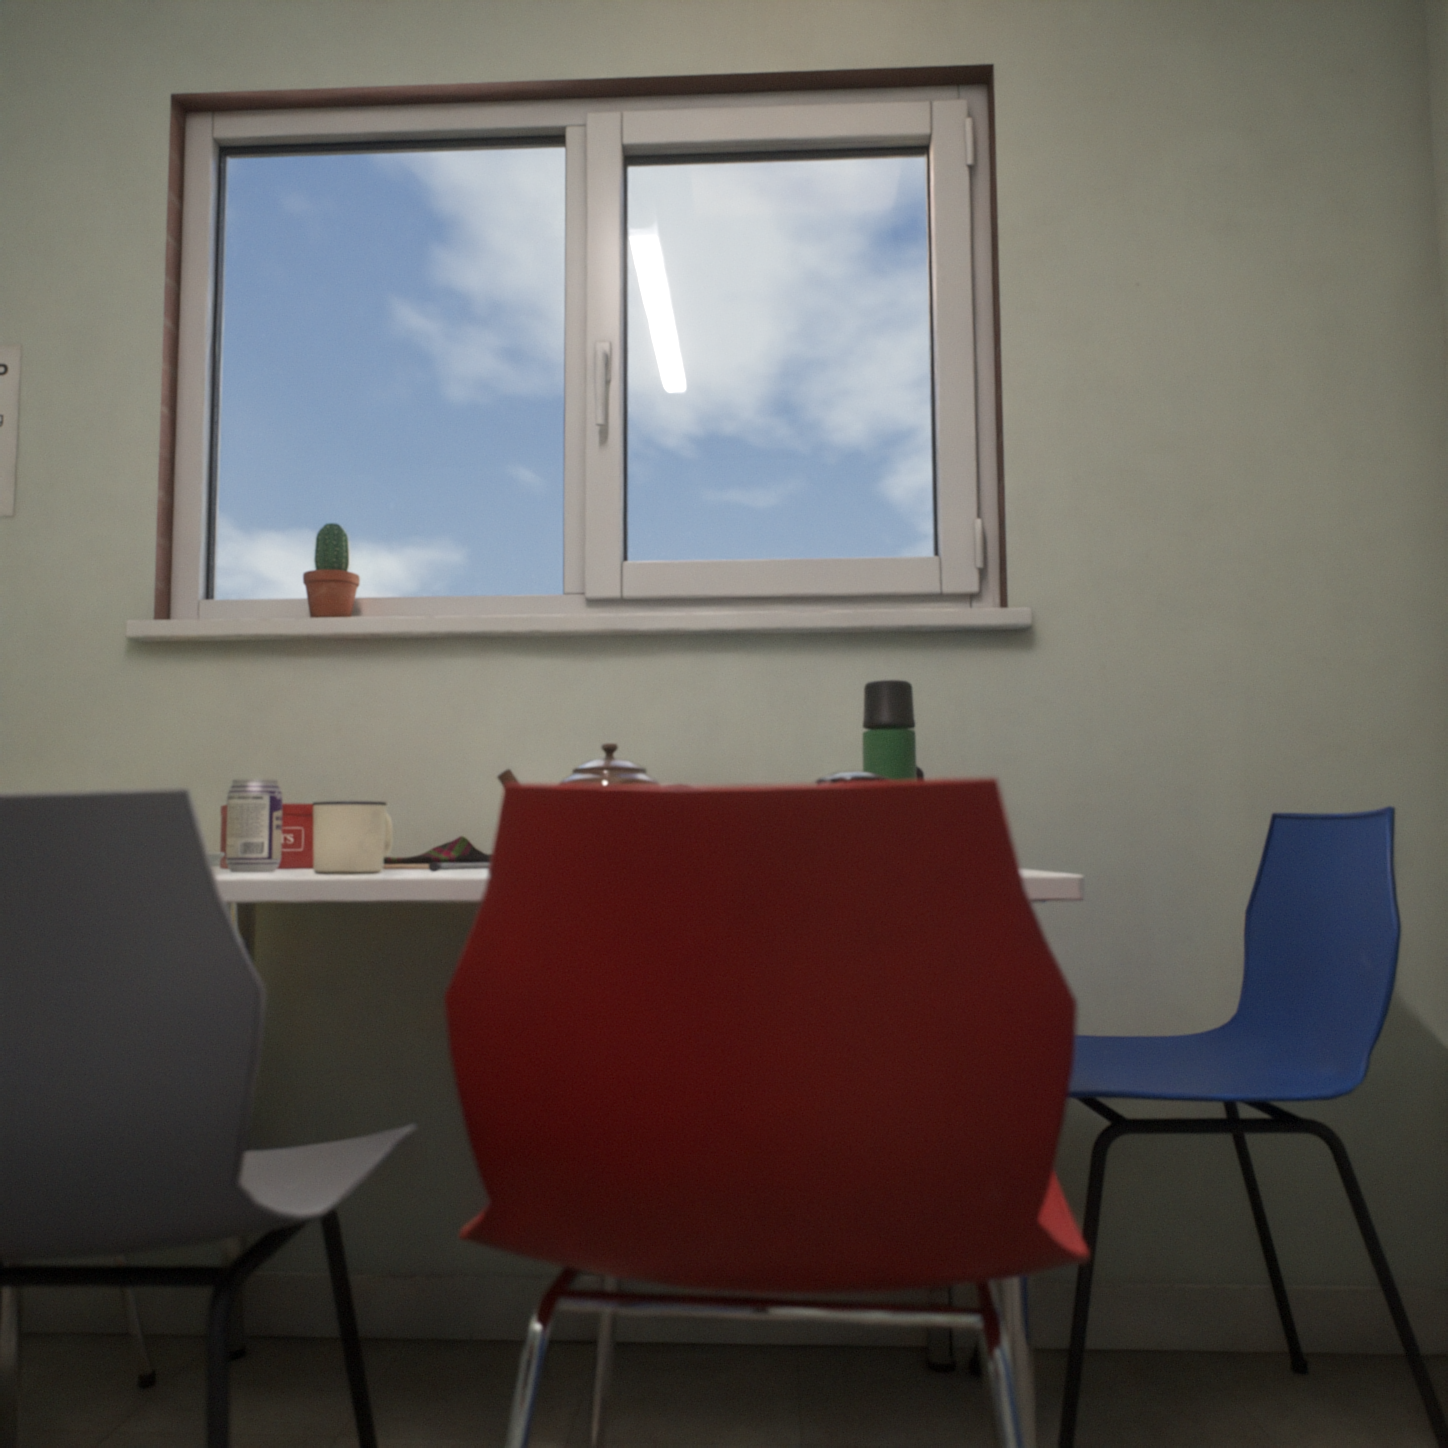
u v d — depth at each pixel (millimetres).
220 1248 1977
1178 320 2127
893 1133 844
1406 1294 1964
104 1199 951
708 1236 871
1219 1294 1978
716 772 2103
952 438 2164
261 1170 1243
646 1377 1887
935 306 2189
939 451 2164
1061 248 2148
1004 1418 878
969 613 2063
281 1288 2055
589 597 2175
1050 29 2182
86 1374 1907
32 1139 934
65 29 2279
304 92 2256
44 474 2209
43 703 2174
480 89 2249
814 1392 1833
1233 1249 1996
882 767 1860
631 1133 866
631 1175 871
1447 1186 1987
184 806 941
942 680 2096
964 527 2149
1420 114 2135
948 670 2097
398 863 1954
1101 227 2148
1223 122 2152
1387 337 2106
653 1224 877
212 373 2297
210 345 2291
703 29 2215
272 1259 2073
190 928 943
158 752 2156
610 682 2125
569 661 2132
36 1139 934
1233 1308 1975
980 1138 846
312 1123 2089
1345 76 2148
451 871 1629
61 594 2189
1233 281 2128
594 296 2219
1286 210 2133
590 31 2226
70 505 2202
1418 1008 2012
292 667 2156
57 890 926
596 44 2223
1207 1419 1741
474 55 2233
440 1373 1904
